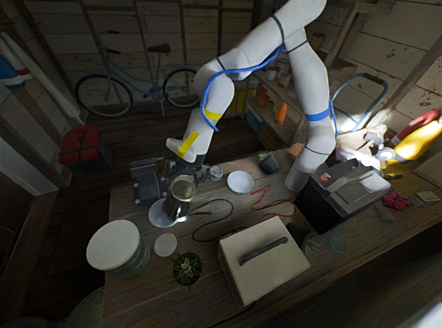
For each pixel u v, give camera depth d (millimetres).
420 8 1082
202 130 432
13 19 1662
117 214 699
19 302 1148
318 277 594
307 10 396
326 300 891
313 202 670
